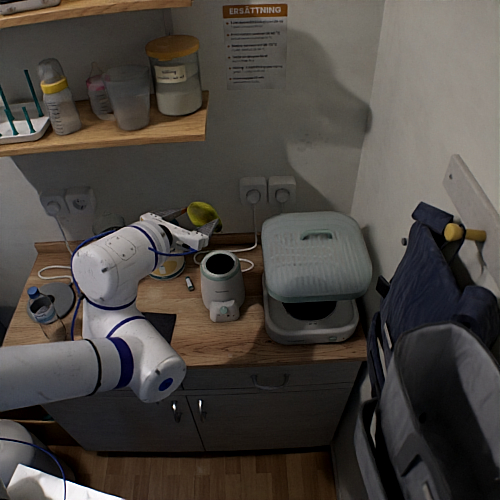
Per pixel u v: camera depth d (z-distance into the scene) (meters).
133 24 0.899
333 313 1.151
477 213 0.554
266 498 1.628
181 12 0.886
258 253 1.378
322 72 1.002
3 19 0.673
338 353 1.115
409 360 0.526
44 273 1.340
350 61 0.982
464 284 0.625
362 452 0.528
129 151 1.150
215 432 1.512
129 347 0.668
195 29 0.916
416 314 0.609
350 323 1.107
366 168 1.138
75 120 0.948
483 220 0.539
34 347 0.553
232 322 1.195
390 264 0.979
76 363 0.578
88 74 0.979
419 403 0.622
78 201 1.247
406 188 0.854
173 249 1.236
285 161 1.195
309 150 1.169
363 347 1.125
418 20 0.716
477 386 0.489
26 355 0.529
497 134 0.511
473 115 0.567
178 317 1.211
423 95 0.732
